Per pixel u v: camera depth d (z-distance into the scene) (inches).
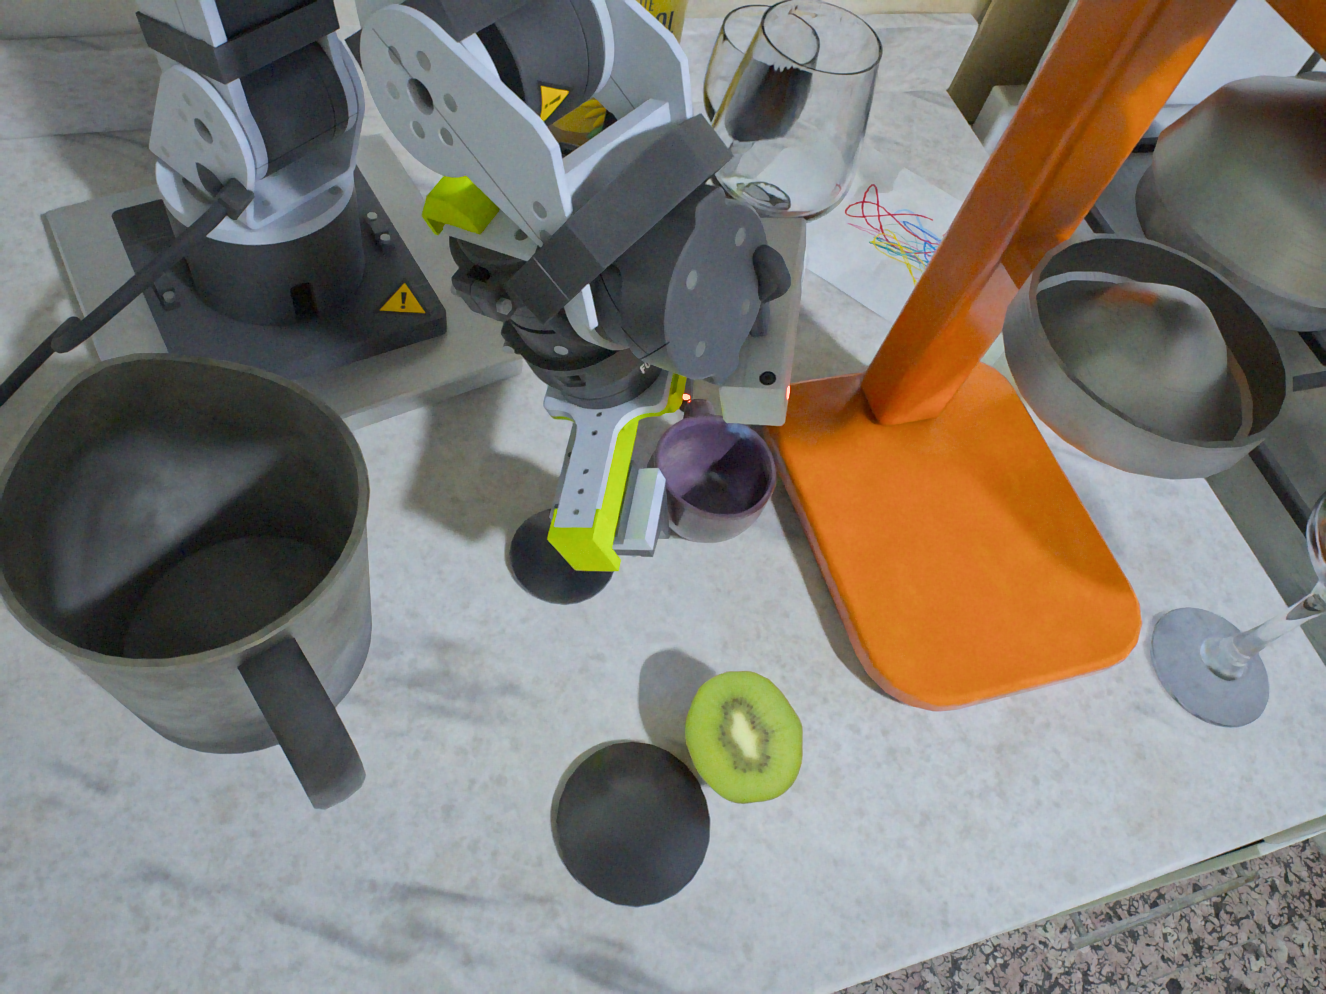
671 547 20.48
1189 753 19.96
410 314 21.06
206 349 19.68
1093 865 18.34
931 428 22.39
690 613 19.72
